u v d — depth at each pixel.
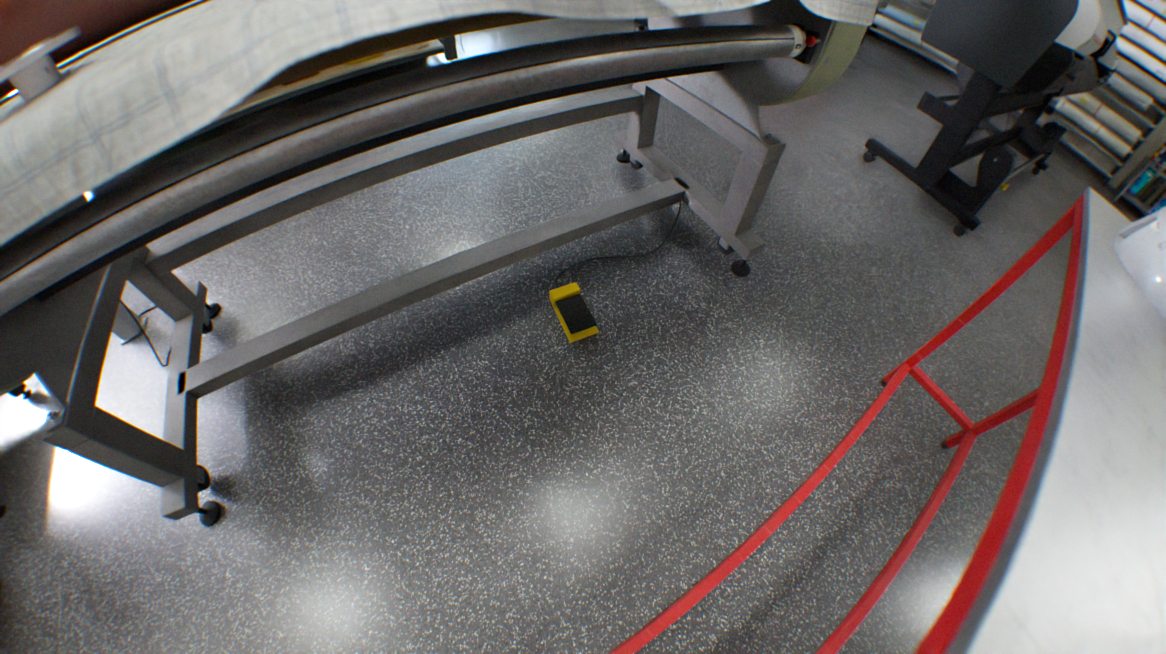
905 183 1.742
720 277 1.273
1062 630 0.113
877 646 0.627
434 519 0.802
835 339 1.136
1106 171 2.218
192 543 0.680
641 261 1.302
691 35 0.571
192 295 0.962
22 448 0.695
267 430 0.887
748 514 0.830
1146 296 0.280
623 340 1.114
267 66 0.202
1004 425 0.942
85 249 0.293
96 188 1.628
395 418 0.942
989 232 1.559
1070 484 0.163
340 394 0.970
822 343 1.126
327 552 0.729
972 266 1.389
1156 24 1.355
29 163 0.147
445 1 0.237
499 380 1.025
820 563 0.754
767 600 0.712
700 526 0.816
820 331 1.153
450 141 1.085
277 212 0.929
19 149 0.139
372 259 1.272
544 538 0.794
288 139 0.379
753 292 1.239
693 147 1.766
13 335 0.346
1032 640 0.114
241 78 0.202
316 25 0.208
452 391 0.998
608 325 1.144
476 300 1.181
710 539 0.798
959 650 0.124
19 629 0.397
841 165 1.780
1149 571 0.117
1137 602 0.108
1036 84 0.808
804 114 2.115
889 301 1.241
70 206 0.532
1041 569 0.136
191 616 0.579
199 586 0.624
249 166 0.370
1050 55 0.723
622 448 0.927
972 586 0.155
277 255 1.275
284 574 0.683
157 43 0.199
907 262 1.372
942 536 0.763
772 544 0.786
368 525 0.778
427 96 0.438
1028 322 1.207
